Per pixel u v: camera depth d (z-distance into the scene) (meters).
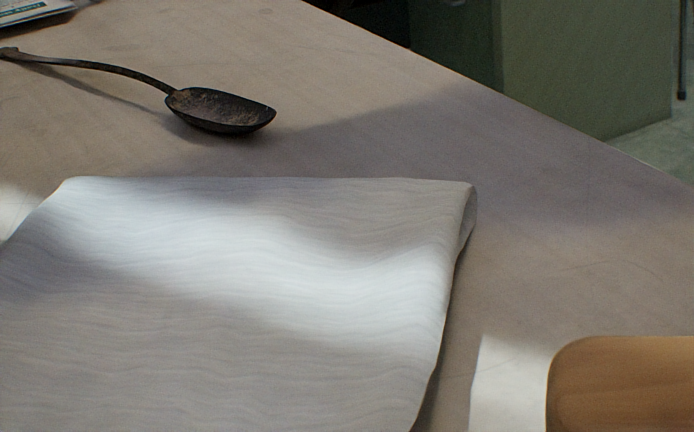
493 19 2.855
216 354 0.327
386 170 0.453
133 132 0.513
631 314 0.347
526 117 0.486
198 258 0.377
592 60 3.006
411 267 0.344
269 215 0.386
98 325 0.349
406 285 0.337
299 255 0.370
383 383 0.300
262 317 0.342
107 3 0.704
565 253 0.383
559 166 0.442
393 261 0.354
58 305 0.362
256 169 0.465
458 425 0.308
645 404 0.245
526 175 0.437
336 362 0.317
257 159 0.474
